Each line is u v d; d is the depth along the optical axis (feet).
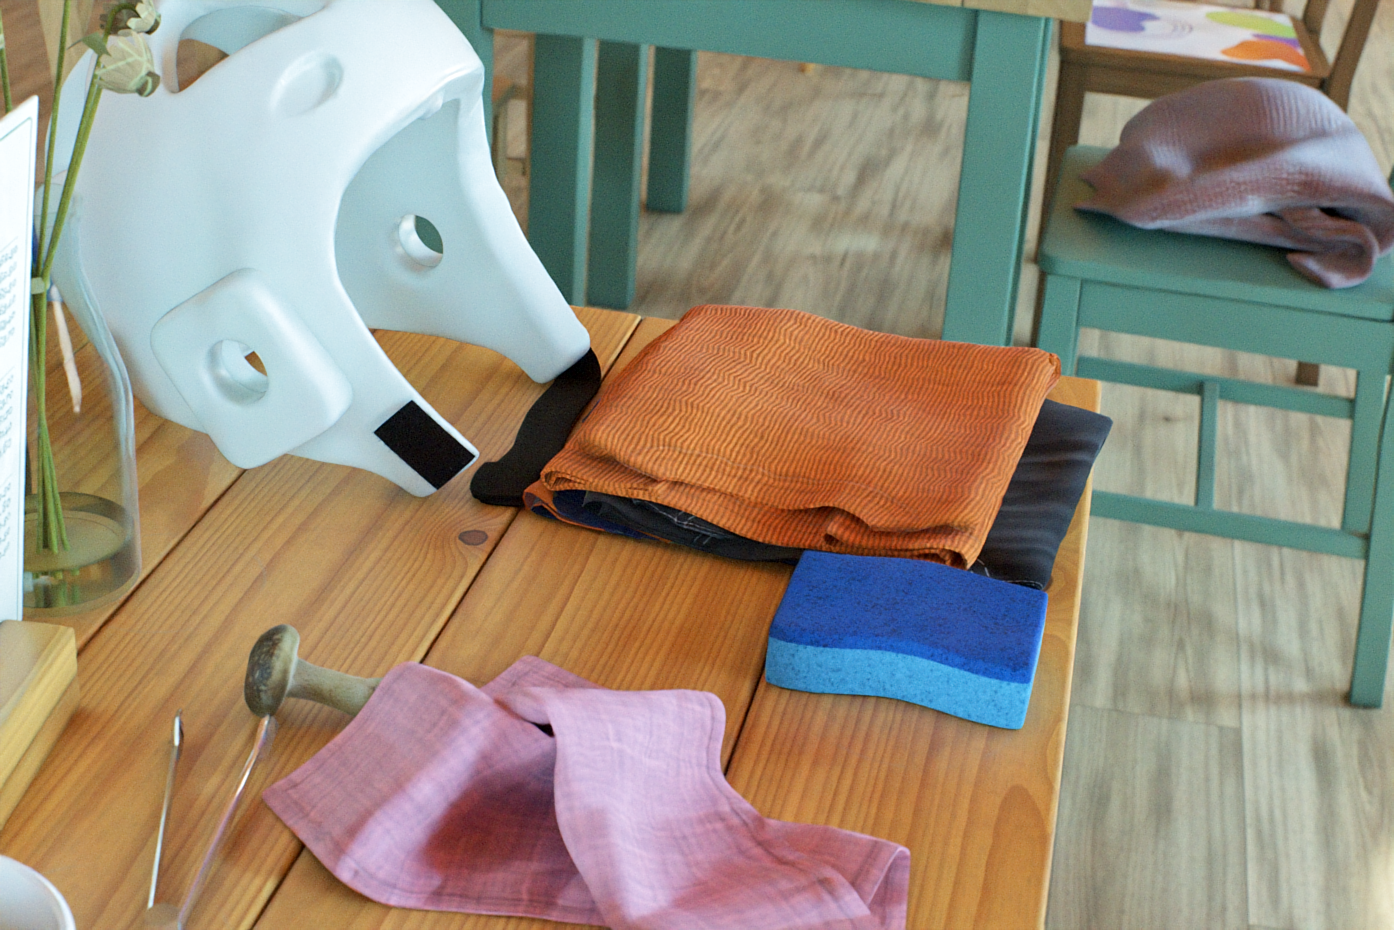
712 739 2.456
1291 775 7.019
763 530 2.957
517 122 13.014
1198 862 6.547
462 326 3.428
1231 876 6.488
